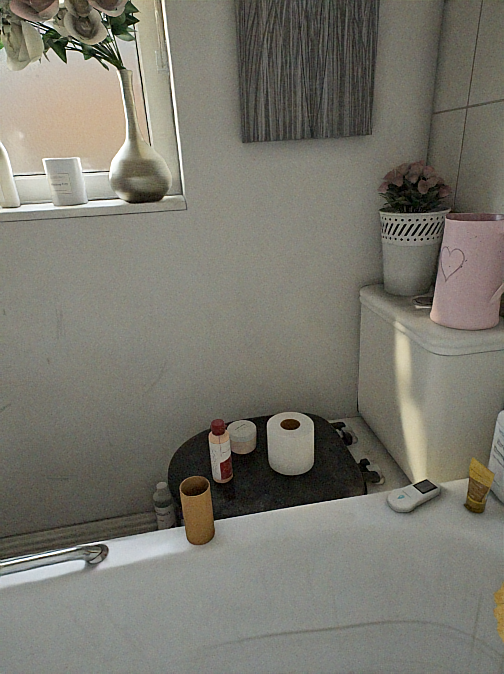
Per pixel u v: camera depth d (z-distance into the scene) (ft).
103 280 3.417
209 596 2.316
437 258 3.490
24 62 2.821
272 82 3.009
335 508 2.501
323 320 3.868
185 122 3.109
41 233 3.219
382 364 3.330
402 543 2.366
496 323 2.642
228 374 3.907
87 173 3.718
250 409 4.082
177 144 3.704
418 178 3.150
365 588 2.437
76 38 2.682
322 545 2.348
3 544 4.133
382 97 3.271
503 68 2.641
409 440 3.054
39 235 3.221
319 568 2.375
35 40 2.700
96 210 3.223
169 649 2.361
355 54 3.034
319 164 3.369
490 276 2.498
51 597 2.173
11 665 2.221
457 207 3.180
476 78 2.866
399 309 3.020
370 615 2.492
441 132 3.274
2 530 4.108
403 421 3.106
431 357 2.649
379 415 3.506
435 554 2.359
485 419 2.811
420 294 3.277
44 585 2.172
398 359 3.062
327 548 2.354
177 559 2.259
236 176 3.298
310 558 2.354
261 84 3.002
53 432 3.827
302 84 3.045
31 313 3.419
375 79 3.218
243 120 3.065
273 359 3.928
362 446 3.682
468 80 2.939
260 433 3.650
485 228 2.405
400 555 2.381
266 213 3.437
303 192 3.426
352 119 3.183
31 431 3.788
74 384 3.695
